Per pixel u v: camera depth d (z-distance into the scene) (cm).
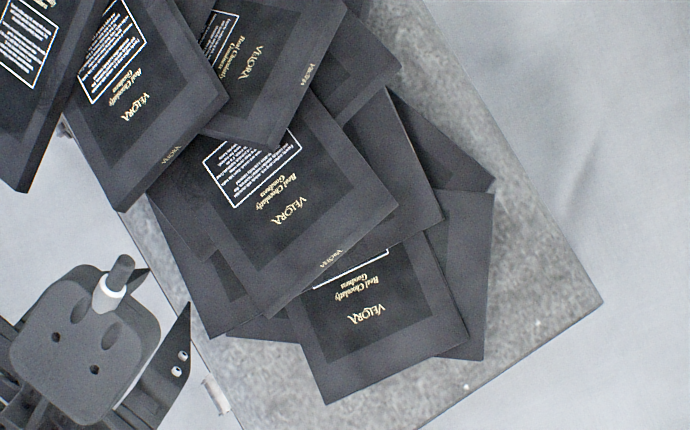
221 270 98.6
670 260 123.4
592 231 123.6
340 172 92.1
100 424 85.4
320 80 95.7
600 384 122.7
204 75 93.7
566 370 122.8
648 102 124.4
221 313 98.6
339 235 90.7
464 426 122.4
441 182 98.9
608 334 123.0
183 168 95.7
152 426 88.2
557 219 123.6
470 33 124.7
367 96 94.9
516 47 124.7
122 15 97.6
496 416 122.5
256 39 95.7
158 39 95.9
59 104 98.6
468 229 97.8
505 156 102.6
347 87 94.9
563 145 124.1
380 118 96.8
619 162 124.0
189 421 122.4
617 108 124.3
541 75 124.5
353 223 90.7
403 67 102.5
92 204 123.6
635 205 123.7
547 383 122.7
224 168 94.8
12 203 123.6
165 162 94.8
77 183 123.8
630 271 123.4
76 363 79.3
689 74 124.5
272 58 94.6
